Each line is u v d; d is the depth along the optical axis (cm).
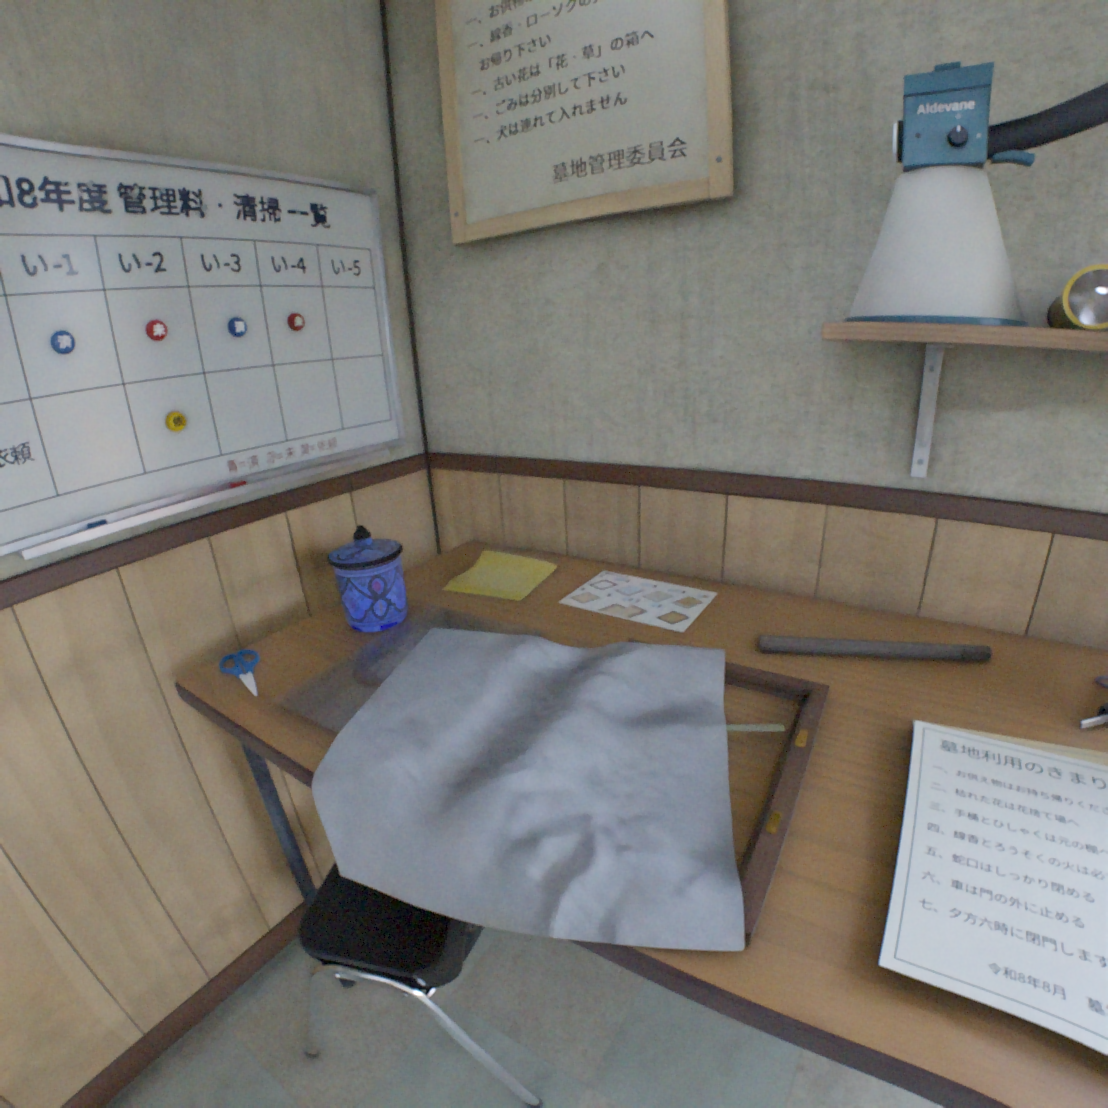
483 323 100.6
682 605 84.4
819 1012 29.6
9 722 61.0
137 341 67.1
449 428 114.0
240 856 93.9
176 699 81.1
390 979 67.4
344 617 87.3
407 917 77.9
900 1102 69.8
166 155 65.2
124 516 69.4
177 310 70.7
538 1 71.1
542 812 46.1
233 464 82.4
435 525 127.0
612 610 84.3
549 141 79.3
